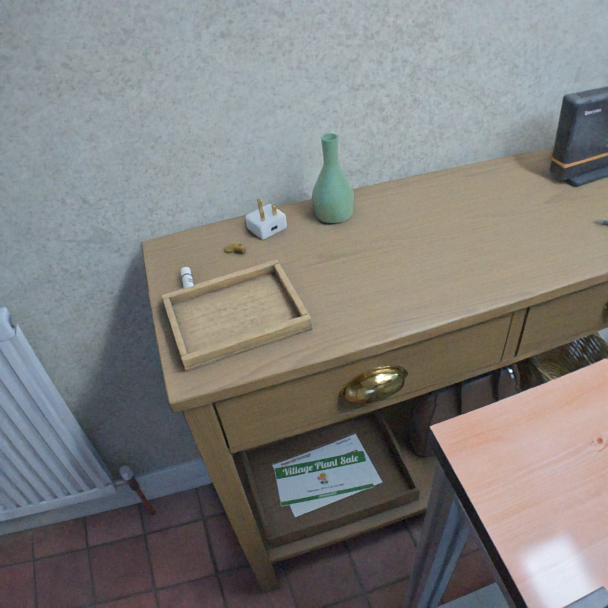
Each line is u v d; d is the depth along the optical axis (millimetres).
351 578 1257
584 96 846
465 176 982
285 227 899
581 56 946
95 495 1254
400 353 773
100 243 911
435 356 804
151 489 1402
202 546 1337
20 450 1076
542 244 837
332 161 841
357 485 1245
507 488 534
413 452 1304
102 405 1165
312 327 747
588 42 929
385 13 797
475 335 802
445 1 808
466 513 581
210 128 841
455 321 742
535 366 1232
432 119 951
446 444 578
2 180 780
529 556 480
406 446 1318
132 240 928
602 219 874
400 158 987
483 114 975
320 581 1257
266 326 746
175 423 1277
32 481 1154
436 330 741
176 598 1240
